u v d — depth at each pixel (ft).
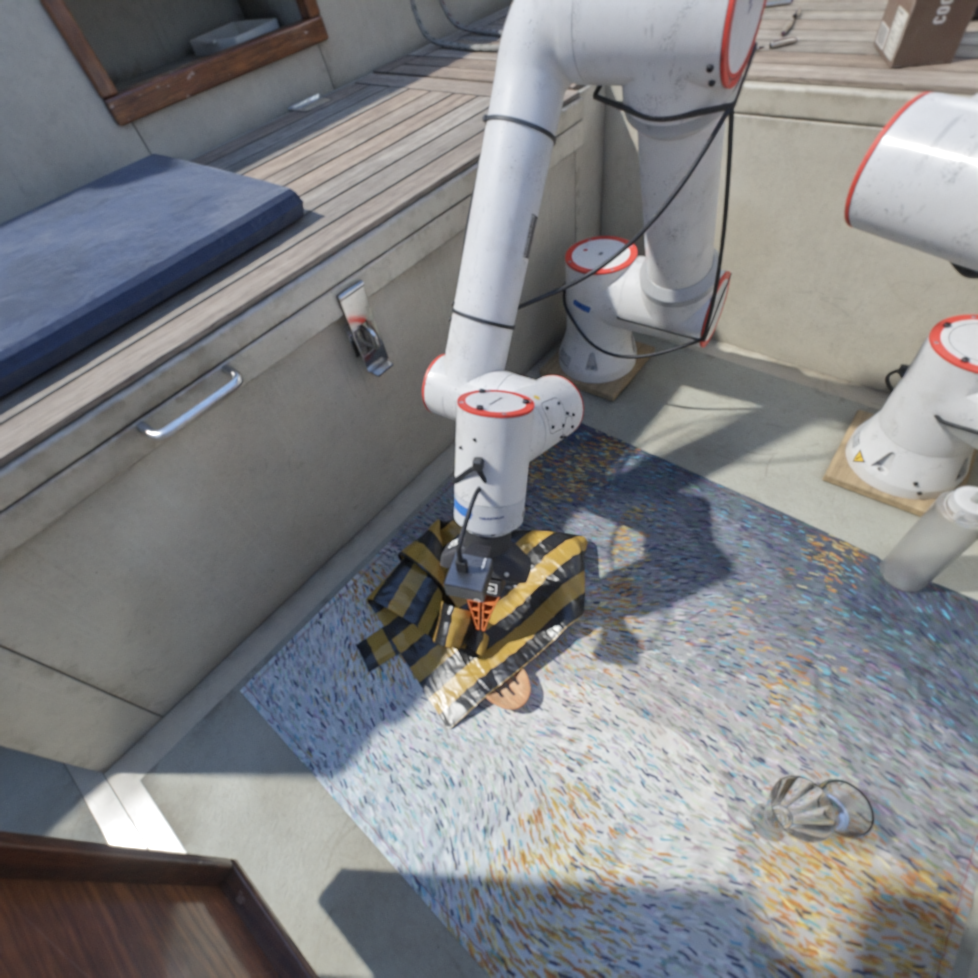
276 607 2.639
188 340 1.703
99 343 1.761
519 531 2.611
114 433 1.641
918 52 2.167
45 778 2.285
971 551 2.322
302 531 2.541
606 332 3.014
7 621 1.697
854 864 1.736
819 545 2.435
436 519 2.836
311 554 2.663
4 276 1.803
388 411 2.630
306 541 2.593
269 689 2.384
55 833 2.143
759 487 2.676
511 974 1.690
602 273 2.729
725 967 1.631
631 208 3.176
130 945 1.144
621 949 1.689
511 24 1.677
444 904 1.822
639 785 1.957
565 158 2.808
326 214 2.132
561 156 2.686
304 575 2.693
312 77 3.192
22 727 1.895
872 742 1.937
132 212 1.990
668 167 1.896
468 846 1.915
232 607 2.413
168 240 1.859
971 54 2.200
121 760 2.290
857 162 2.351
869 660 2.095
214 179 2.164
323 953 1.790
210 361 1.769
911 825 1.777
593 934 1.721
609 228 3.362
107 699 2.117
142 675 2.197
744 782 1.916
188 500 2.001
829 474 2.609
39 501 1.562
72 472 1.595
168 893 1.407
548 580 2.401
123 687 2.151
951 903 1.645
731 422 2.964
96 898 1.180
